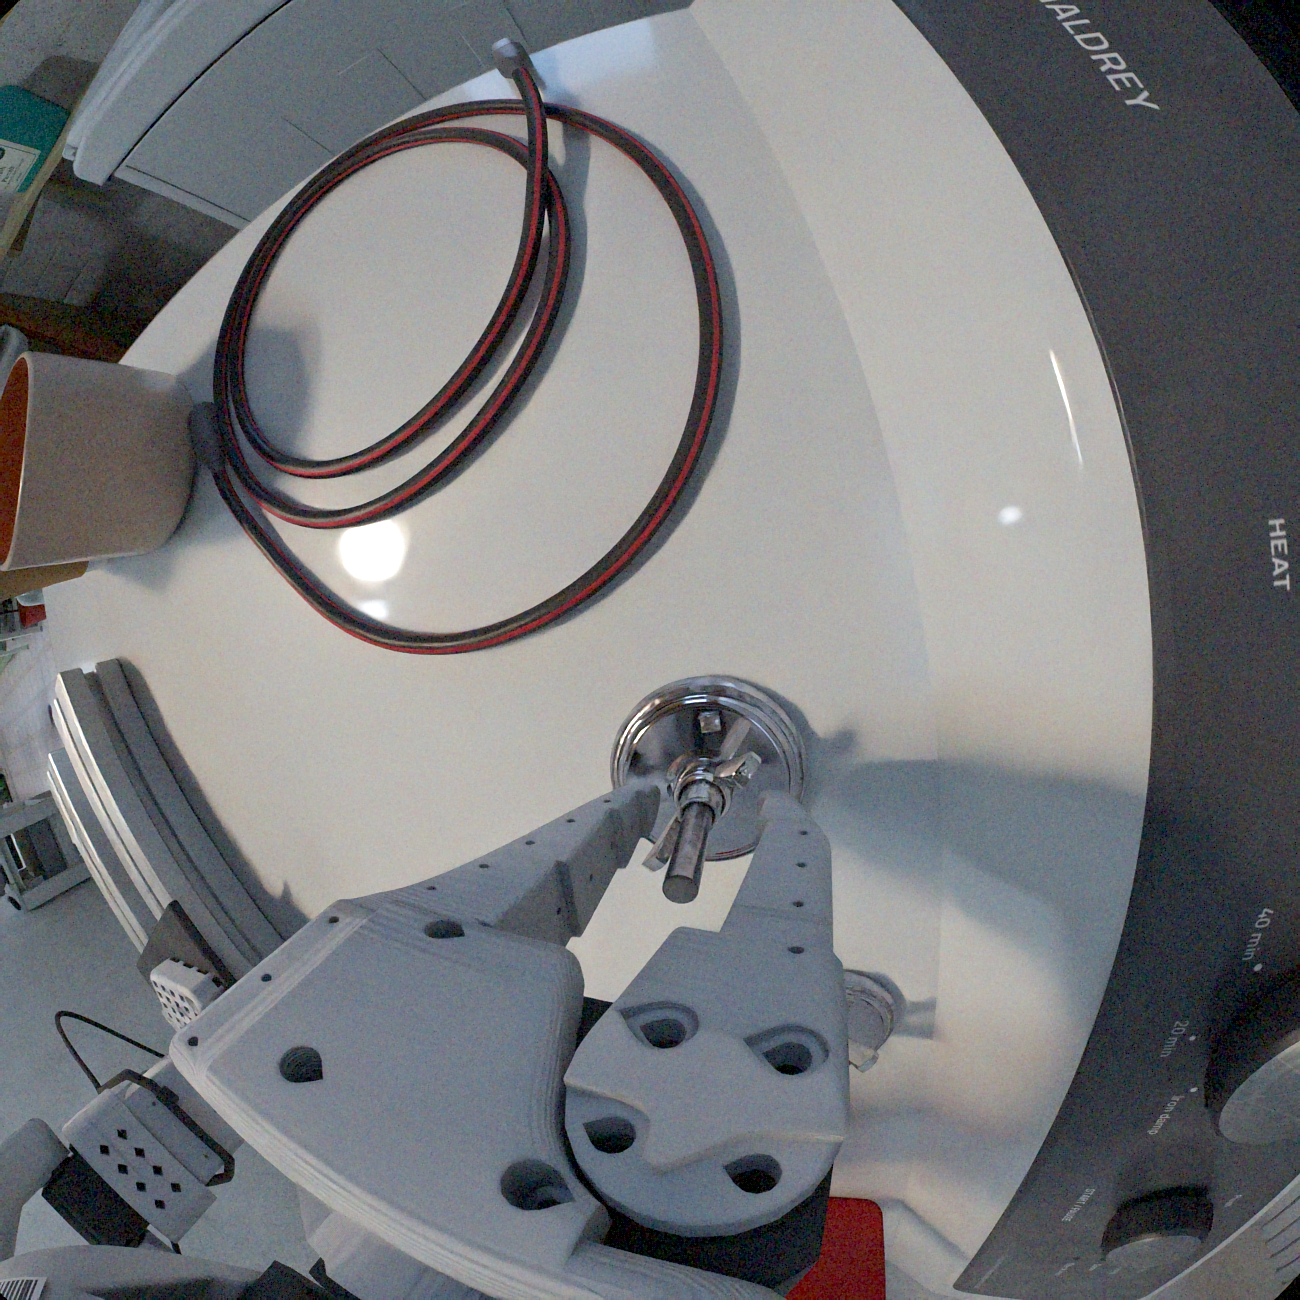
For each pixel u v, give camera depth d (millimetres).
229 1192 255
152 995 601
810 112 84
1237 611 56
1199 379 50
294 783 172
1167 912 71
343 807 167
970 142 60
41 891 966
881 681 123
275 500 145
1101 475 71
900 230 84
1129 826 79
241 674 168
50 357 84
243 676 168
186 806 192
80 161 145
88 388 98
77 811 182
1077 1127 86
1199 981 64
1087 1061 85
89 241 543
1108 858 82
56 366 85
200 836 191
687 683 128
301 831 176
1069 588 82
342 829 170
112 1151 56
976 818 115
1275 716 52
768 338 113
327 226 128
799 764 126
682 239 111
